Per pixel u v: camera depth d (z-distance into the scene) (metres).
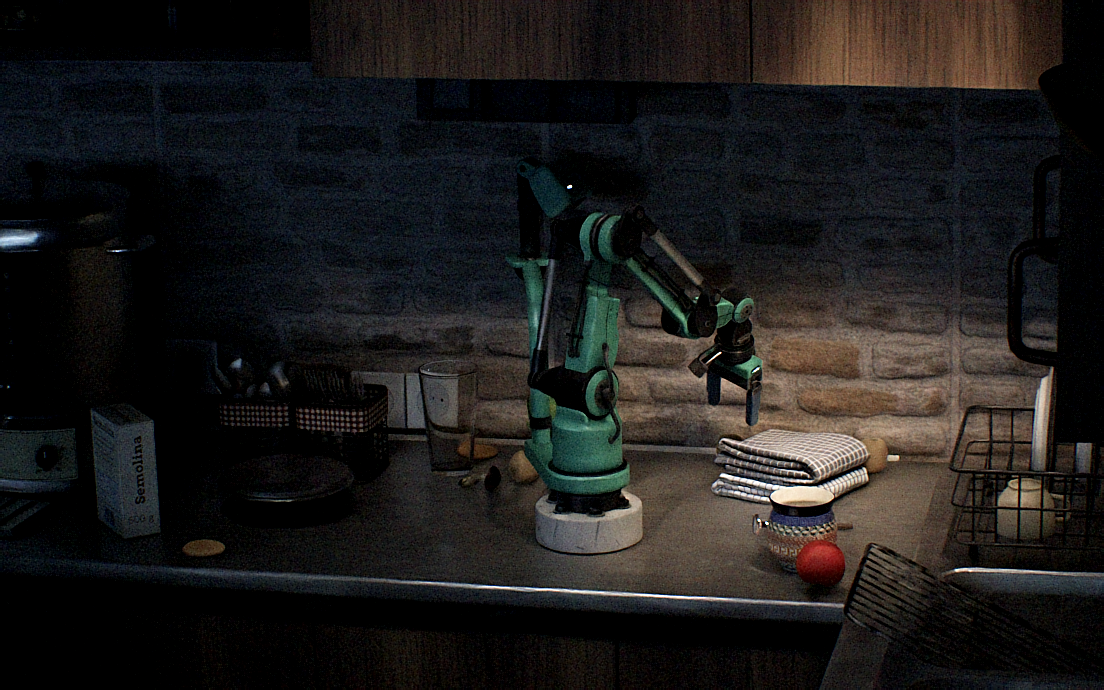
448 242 4.232
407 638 3.751
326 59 3.839
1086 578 3.651
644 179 4.136
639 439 4.238
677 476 4.103
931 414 4.127
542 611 3.756
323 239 4.276
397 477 4.133
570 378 3.780
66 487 4.053
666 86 4.096
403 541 3.859
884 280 4.088
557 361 4.240
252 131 4.253
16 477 4.048
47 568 3.827
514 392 4.264
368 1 3.805
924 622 3.508
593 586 3.669
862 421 4.156
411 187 4.217
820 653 3.624
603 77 3.758
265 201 4.280
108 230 4.019
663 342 4.190
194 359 4.331
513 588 3.678
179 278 4.347
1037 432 3.773
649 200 4.146
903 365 4.115
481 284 4.237
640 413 4.228
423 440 4.305
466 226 4.215
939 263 4.070
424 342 4.274
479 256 4.223
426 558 3.790
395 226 4.241
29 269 3.968
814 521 3.661
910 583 3.632
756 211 4.113
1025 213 4.023
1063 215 2.072
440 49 3.799
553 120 3.880
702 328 3.885
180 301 4.353
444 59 3.801
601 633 3.702
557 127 4.149
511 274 4.216
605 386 3.775
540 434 3.957
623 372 4.221
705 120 4.096
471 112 3.893
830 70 3.686
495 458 4.210
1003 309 4.062
